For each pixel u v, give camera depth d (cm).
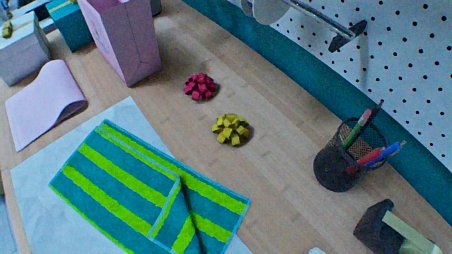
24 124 39.0
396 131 35.1
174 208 31.0
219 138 37.8
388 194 34.0
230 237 30.1
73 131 38.8
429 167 32.1
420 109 26.2
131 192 32.9
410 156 34.7
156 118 41.2
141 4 34.8
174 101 43.6
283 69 51.5
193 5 66.4
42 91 43.3
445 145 24.9
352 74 33.2
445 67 20.9
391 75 27.7
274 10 29.1
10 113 40.5
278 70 49.4
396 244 27.3
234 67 49.4
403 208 32.5
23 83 45.7
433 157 30.7
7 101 42.4
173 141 38.7
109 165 35.1
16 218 28.9
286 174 36.1
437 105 23.8
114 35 35.2
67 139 37.8
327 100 45.6
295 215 32.3
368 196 33.9
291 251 29.3
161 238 29.2
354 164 26.9
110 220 30.2
